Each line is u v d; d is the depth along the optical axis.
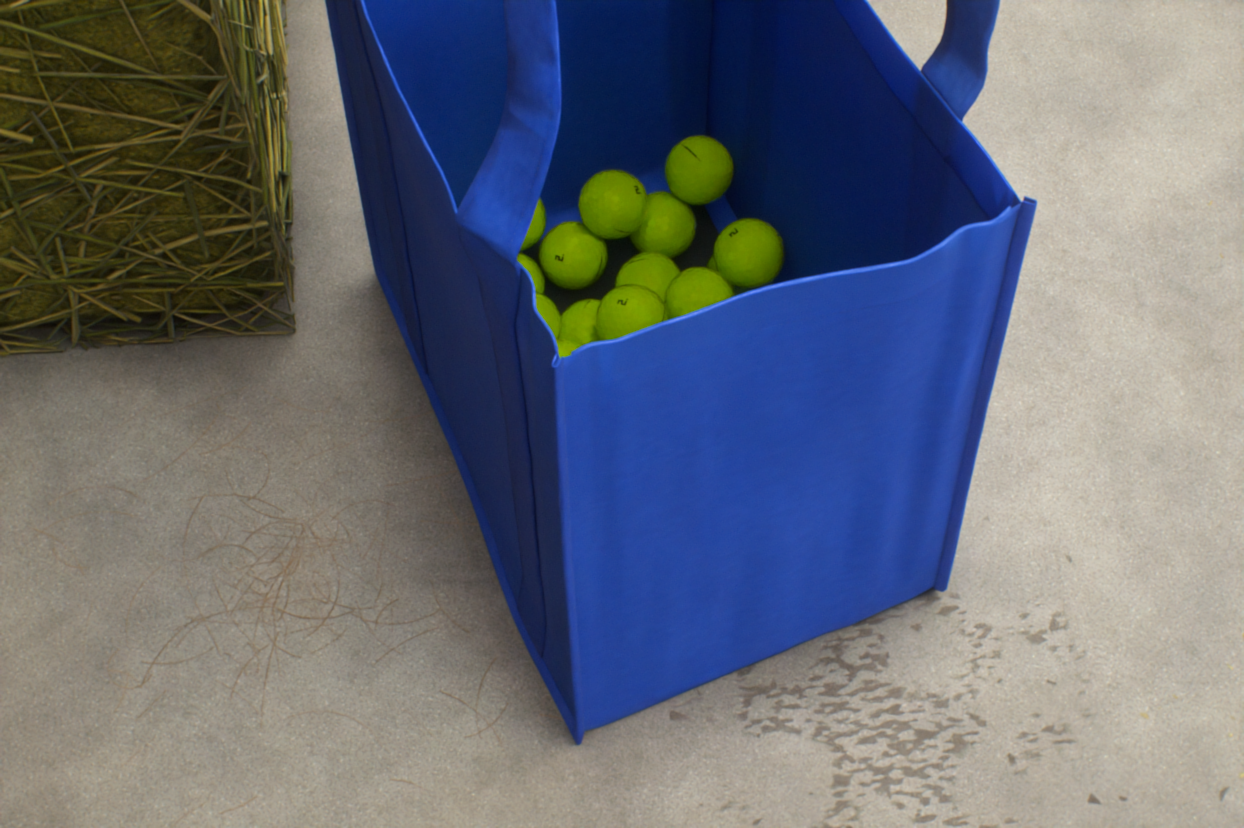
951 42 1.082
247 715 1.350
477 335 1.194
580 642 1.252
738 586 1.273
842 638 1.373
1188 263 1.500
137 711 1.352
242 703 1.354
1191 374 1.460
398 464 1.430
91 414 1.448
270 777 1.332
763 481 1.184
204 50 1.257
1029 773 1.332
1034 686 1.358
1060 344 1.471
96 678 1.362
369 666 1.365
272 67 1.475
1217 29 1.592
